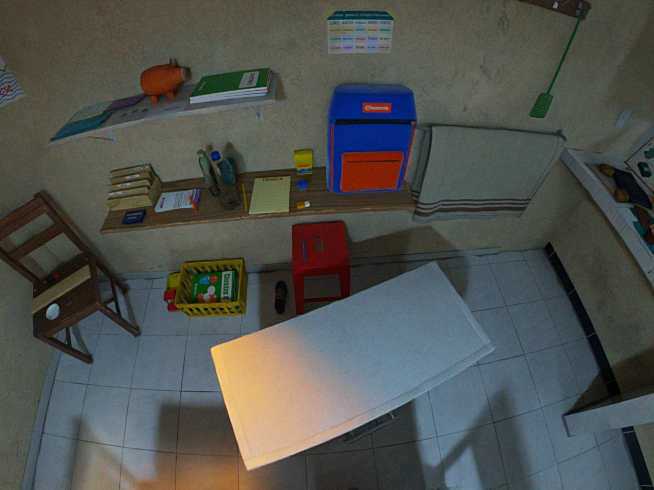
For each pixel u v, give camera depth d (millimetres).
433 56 848
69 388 1291
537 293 1717
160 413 1279
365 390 710
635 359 1132
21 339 1131
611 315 1327
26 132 821
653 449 918
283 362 753
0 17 486
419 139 1136
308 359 760
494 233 1728
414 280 908
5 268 1077
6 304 1063
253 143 1086
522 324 1591
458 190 1244
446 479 1117
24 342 1148
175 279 1709
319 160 1190
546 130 1097
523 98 971
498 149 1061
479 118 1055
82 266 1281
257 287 1751
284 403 688
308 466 1174
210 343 1530
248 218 1048
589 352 1447
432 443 1227
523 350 1492
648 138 1097
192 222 1030
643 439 991
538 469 1092
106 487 1011
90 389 1307
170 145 1033
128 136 961
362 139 920
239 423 652
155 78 704
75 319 1161
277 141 1092
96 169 1049
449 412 1315
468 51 828
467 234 1710
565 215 1632
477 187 1234
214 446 1207
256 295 1719
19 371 1075
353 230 1586
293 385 717
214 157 882
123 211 1069
